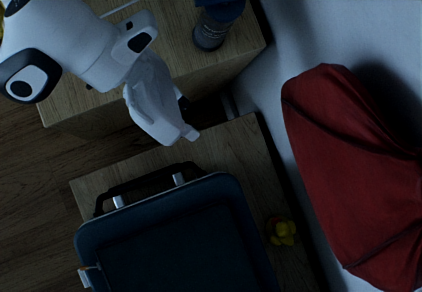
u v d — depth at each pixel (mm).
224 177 1296
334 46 880
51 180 1922
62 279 1929
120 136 1957
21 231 1907
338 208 842
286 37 1093
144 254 1235
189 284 1250
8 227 1899
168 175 1407
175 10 1130
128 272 1230
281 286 1534
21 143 1905
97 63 809
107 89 843
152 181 1400
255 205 1522
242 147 1516
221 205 1260
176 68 1131
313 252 1576
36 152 1914
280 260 1533
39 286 1917
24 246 1908
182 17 1132
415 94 688
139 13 848
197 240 1252
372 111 653
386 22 687
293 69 1129
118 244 1227
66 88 1099
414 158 586
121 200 1433
